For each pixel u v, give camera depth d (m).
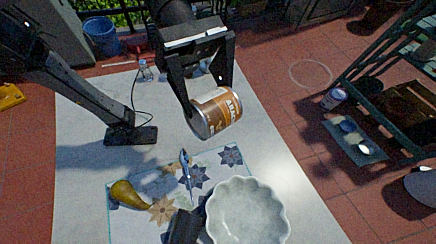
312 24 2.220
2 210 1.221
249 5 1.956
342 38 2.110
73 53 1.649
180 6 0.233
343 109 1.669
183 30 0.224
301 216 0.542
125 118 0.513
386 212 1.287
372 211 1.285
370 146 1.475
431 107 1.610
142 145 0.628
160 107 0.705
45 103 1.594
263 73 1.854
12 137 1.444
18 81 1.685
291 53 1.995
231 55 0.264
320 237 0.521
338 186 1.351
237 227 0.507
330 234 0.525
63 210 0.531
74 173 0.578
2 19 0.291
